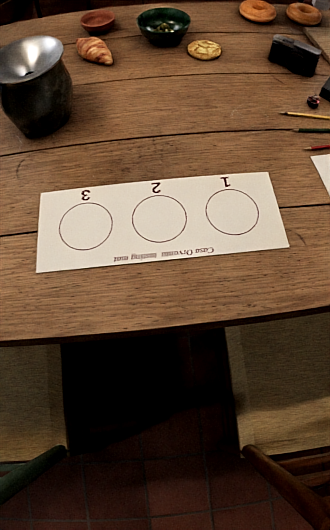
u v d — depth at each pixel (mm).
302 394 770
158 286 551
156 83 744
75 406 912
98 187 624
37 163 652
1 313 531
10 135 685
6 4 2009
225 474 1078
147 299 542
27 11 2254
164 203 610
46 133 673
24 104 586
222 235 585
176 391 1199
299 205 614
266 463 552
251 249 575
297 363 800
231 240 581
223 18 871
